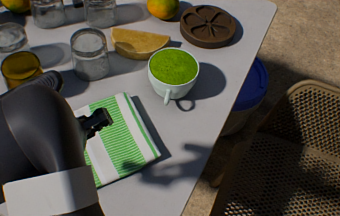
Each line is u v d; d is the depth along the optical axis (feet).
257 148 3.693
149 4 3.110
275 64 6.368
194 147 2.546
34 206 0.868
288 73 6.277
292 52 6.562
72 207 0.860
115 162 2.397
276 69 6.306
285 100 3.534
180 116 2.678
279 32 6.824
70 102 2.674
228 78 2.907
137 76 2.851
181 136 2.586
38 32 3.035
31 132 0.866
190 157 2.501
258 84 5.047
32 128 0.866
